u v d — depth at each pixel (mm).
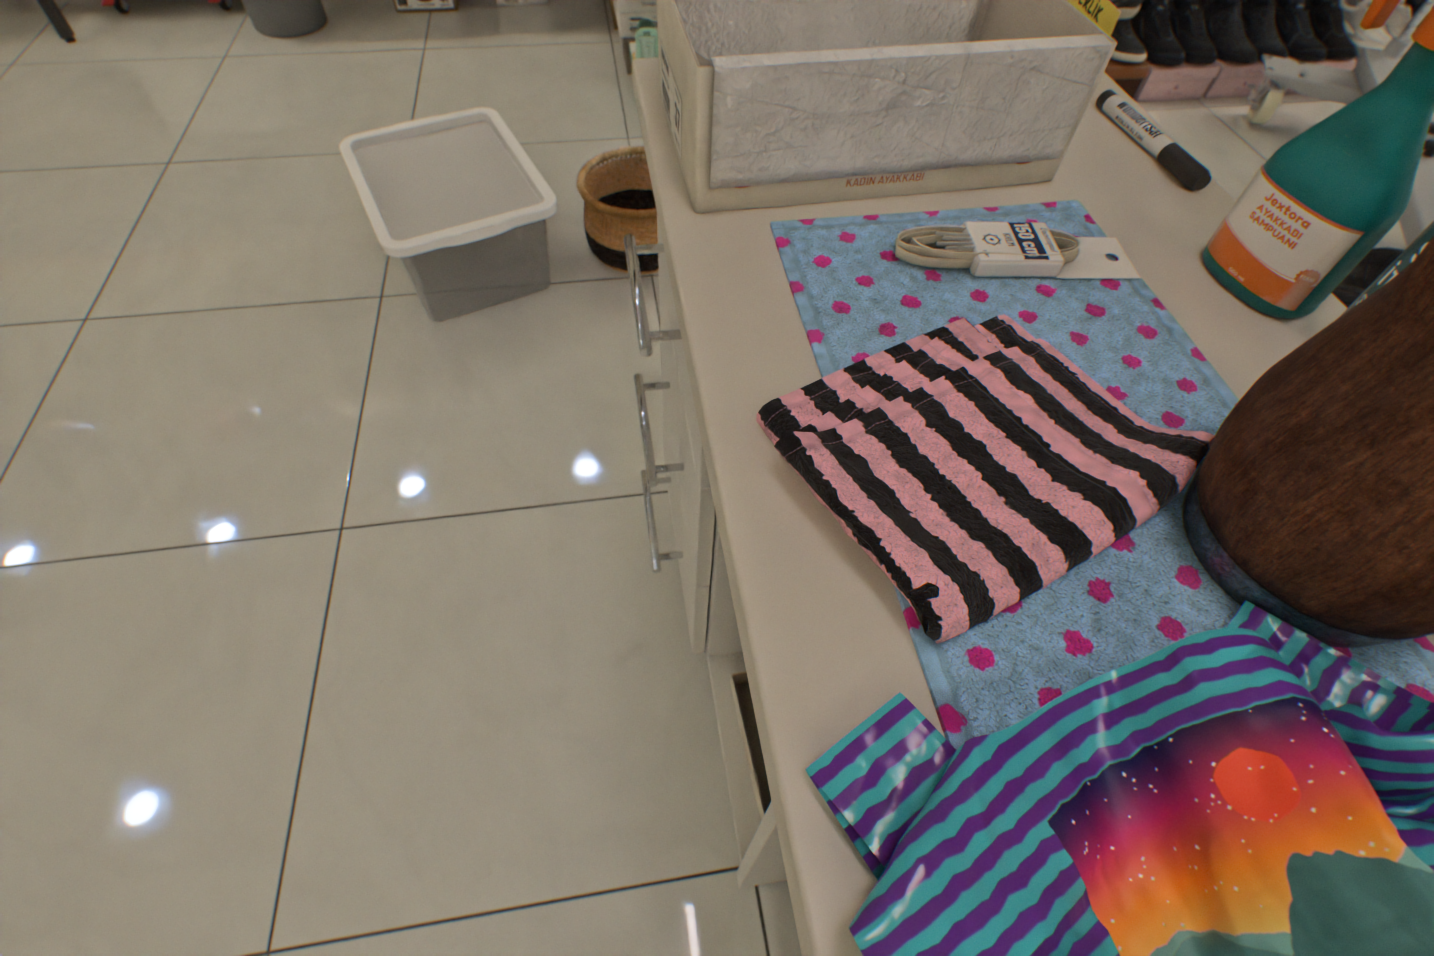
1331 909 229
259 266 1635
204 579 1163
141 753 1000
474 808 972
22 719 1023
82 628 1106
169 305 1548
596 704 1061
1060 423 398
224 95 2089
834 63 461
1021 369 426
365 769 997
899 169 535
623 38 2180
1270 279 474
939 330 453
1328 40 2230
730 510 380
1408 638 318
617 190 1718
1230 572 344
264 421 1364
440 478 1297
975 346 445
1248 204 477
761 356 451
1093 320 475
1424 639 344
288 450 1324
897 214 541
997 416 400
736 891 923
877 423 394
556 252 1699
